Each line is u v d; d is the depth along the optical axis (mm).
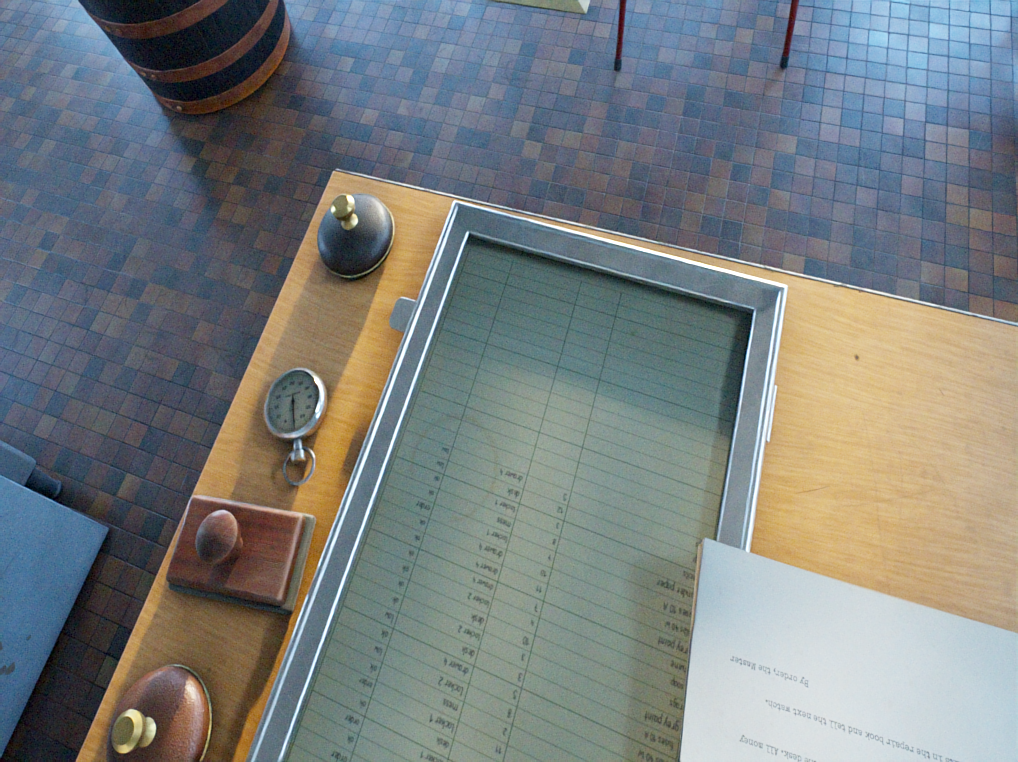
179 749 428
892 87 1851
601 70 2016
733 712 394
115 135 2175
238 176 2034
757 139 1840
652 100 1943
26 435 1763
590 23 2100
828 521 457
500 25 2148
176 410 1735
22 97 2309
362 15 2253
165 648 480
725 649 406
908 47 1900
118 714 442
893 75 1867
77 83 2302
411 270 583
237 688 463
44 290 1953
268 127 2100
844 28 1958
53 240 2027
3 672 1405
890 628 409
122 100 2238
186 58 1969
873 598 415
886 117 1814
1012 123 1755
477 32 2149
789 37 1866
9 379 1842
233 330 1812
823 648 406
